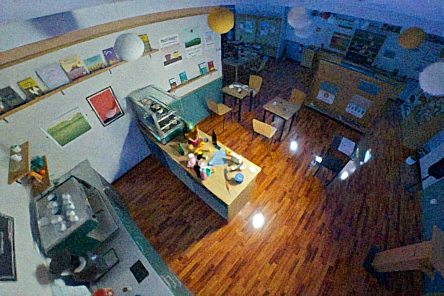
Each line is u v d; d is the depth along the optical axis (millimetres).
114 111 2434
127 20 1874
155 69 2638
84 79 1775
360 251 2133
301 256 2186
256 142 3802
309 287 1897
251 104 4424
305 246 2279
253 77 4470
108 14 1624
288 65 7293
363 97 3476
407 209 2501
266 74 6424
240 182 2036
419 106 3638
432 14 1035
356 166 3257
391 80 4969
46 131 1760
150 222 2598
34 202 1391
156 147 2824
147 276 1371
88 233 1313
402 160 3318
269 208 2751
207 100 3653
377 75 5225
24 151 1489
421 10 932
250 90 3982
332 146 2450
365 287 1807
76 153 2227
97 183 2086
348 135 3945
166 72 2843
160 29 2295
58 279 1028
